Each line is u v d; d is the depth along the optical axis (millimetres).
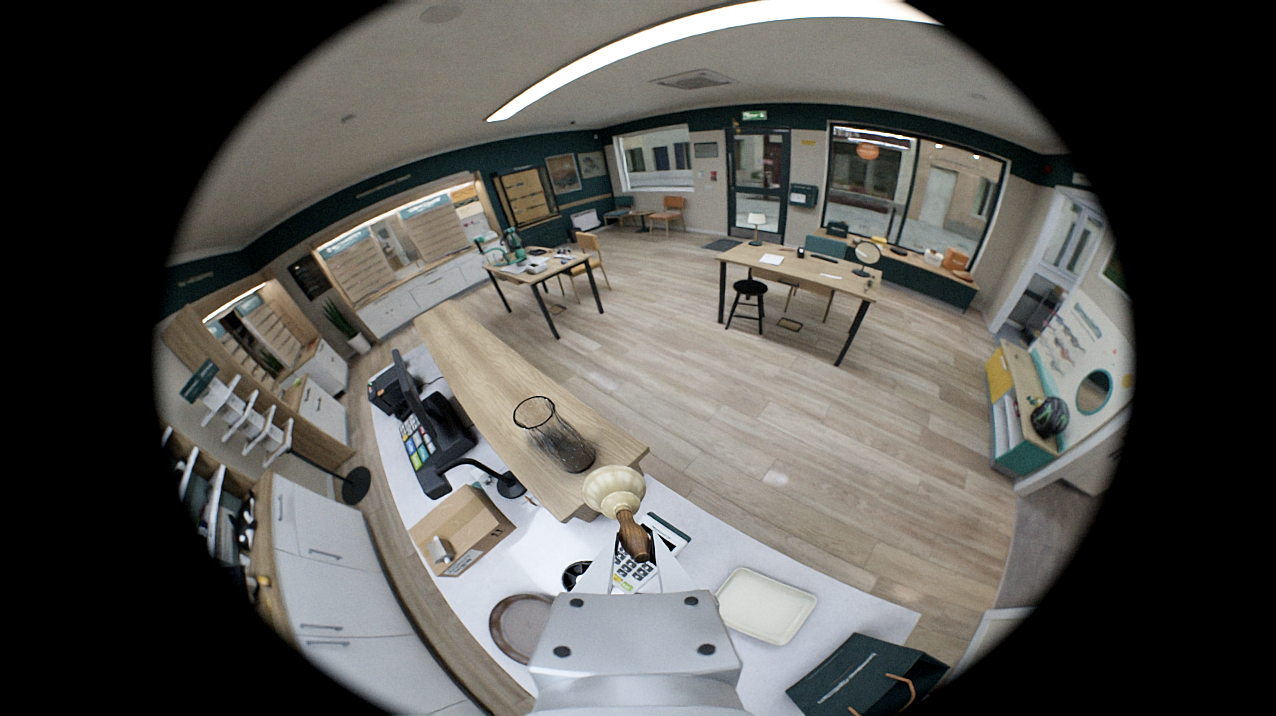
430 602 834
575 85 1627
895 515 1004
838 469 1322
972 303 2293
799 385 1859
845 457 1369
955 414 1354
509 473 654
